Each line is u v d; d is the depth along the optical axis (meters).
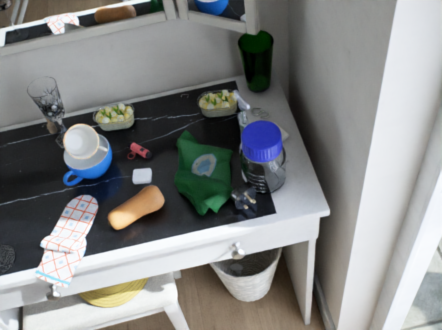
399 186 1.030
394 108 0.844
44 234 1.178
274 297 1.813
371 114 0.871
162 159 1.274
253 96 1.371
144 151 1.273
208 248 1.189
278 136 1.072
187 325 1.629
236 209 1.160
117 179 1.252
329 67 1.058
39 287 1.180
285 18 1.333
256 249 1.236
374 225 1.133
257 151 1.059
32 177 1.287
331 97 1.092
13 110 1.395
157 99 1.405
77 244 1.134
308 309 1.637
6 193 1.265
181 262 1.215
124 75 1.376
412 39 0.736
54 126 1.360
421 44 0.746
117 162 1.285
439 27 0.728
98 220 1.185
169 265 1.215
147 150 1.276
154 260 1.185
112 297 1.369
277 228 1.179
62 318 1.372
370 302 1.477
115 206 1.203
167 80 1.417
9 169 1.312
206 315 1.801
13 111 1.398
